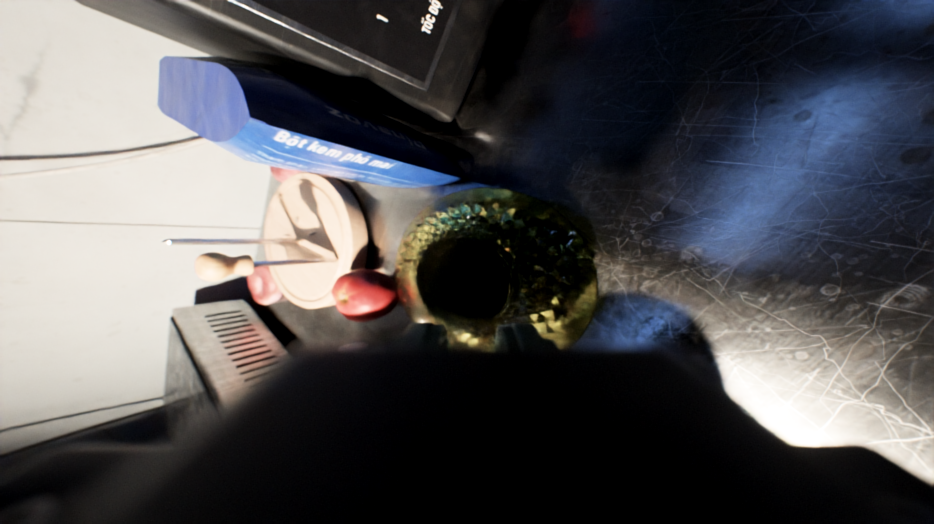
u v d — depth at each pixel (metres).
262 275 0.439
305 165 0.176
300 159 0.167
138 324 0.467
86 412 0.485
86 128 0.327
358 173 0.201
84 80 0.309
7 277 0.347
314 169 0.185
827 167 0.131
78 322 0.415
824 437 0.137
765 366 0.147
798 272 0.138
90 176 0.349
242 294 0.561
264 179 0.479
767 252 0.144
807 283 0.137
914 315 0.120
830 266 0.132
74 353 0.431
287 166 0.179
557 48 0.196
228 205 0.464
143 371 0.512
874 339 0.126
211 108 0.164
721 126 0.151
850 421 0.132
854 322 0.129
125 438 0.557
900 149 0.120
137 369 0.504
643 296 0.176
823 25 0.130
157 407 0.543
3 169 0.305
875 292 0.126
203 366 0.371
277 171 0.386
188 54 0.349
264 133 0.138
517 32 0.212
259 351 0.419
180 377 0.428
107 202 0.370
